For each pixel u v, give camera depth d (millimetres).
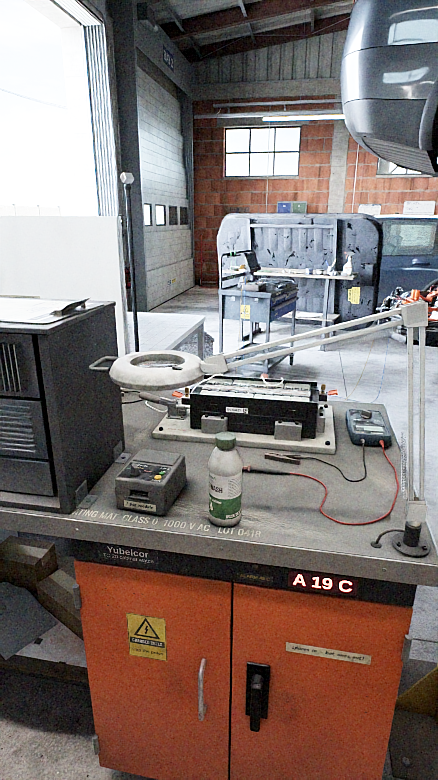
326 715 1025
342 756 1059
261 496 1039
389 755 1363
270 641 984
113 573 1004
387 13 2221
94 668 1117
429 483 2771
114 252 1668
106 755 1222
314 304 5833
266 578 931
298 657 985
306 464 1175
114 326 1124
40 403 928
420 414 791
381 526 939
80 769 1326
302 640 967
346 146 9492
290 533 917
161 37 7481
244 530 925
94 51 5746
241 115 8638
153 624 1031
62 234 1683
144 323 2795
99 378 1062
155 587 994
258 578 934
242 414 1277
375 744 1027
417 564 837
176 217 9363
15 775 1311
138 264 7493
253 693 991
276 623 965
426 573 840
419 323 739
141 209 7194
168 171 8757
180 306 8348
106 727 1183
